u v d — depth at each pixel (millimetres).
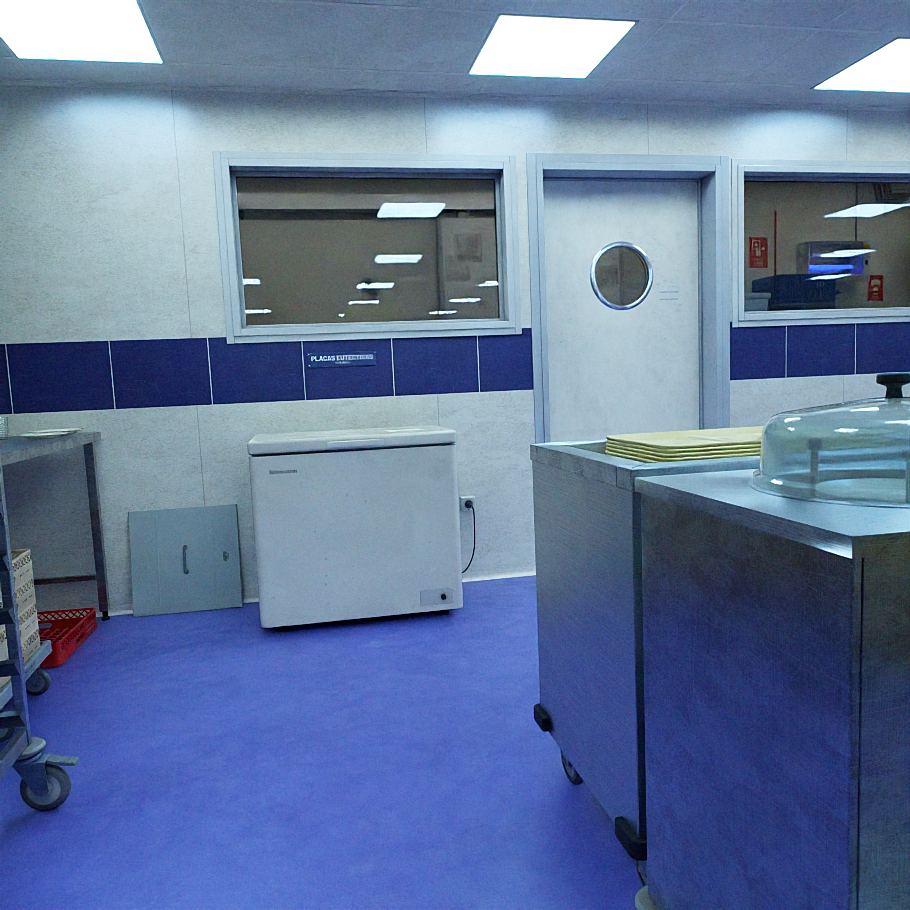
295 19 2963
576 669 1691
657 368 4340
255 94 3620
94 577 3593
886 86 3945
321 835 1809
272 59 3314
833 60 3591
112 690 2755
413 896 1580
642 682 1382
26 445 2760
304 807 1933
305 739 2306
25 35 2986
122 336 3609
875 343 4413
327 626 3382
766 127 4149
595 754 1607
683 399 4390
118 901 1605
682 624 1101
